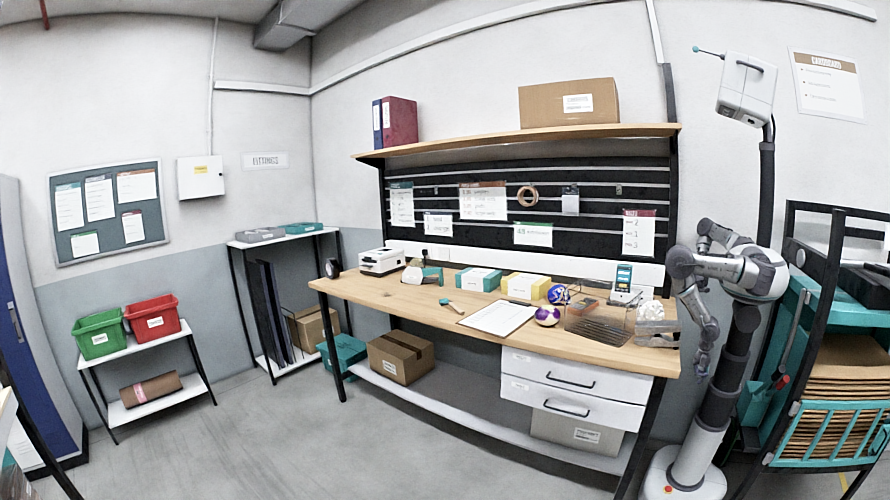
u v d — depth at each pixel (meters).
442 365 2.109
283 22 1.827
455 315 1.313
